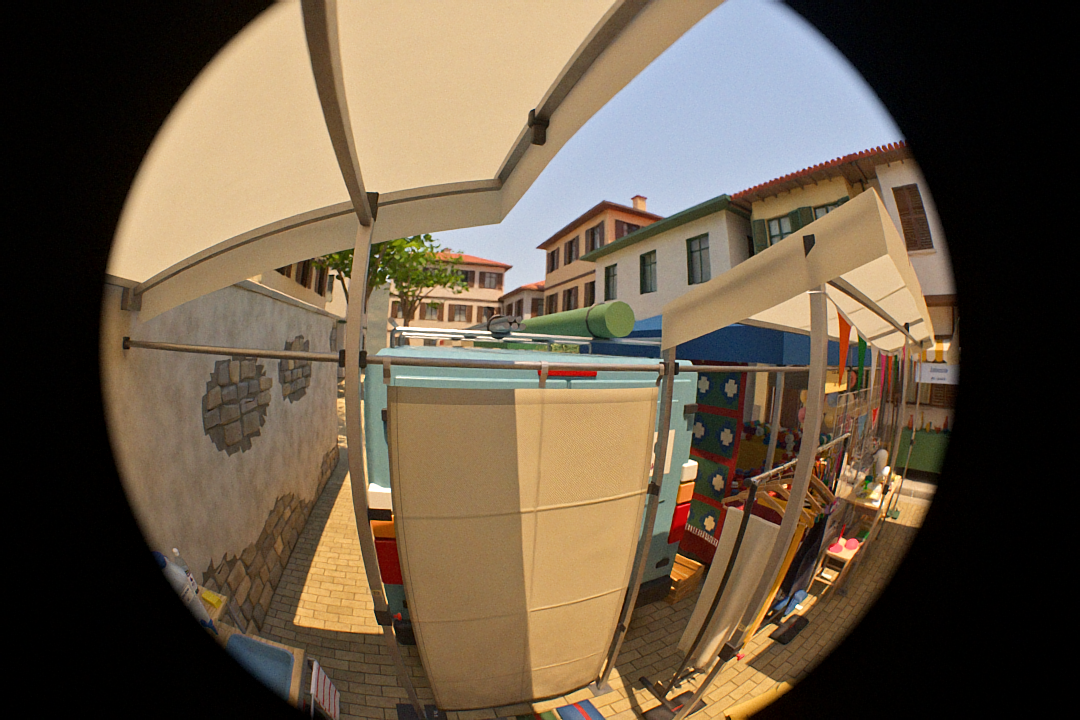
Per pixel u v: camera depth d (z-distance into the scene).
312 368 3.595
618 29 0.348
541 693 1.074
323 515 3.079
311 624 1.395
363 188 0.655
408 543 0.908
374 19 0.261
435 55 0.397
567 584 1.092
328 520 3.002
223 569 0.985
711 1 0.177
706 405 2.519
